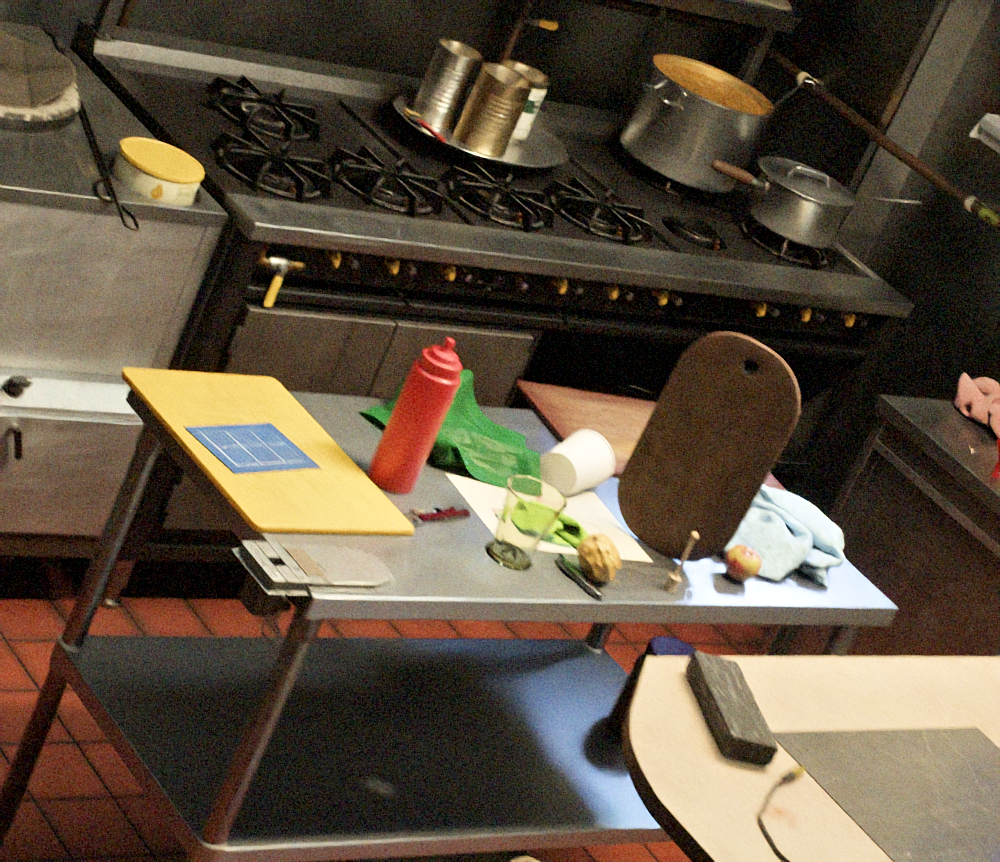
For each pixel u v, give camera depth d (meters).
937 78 6.364
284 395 4.410
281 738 4.445
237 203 5.098
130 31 5.632
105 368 5.138
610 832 4.602
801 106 6.588
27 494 5.085
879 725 3.549
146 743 4.276
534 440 4.677
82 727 5.038
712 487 4.399
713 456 4.386
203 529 5.406
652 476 4.438
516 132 5.989
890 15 6.382
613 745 4.861
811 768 3.363
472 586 4.093
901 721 3.586
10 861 4.593
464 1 6.257
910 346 6.421
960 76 6.351
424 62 6.293
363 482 4.237
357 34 6.145
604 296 5.727
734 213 6.351
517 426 4.703
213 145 5.360
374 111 5.977
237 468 4.104
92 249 4.969
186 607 5.581
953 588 5.629
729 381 4.347
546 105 6.334
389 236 5.258
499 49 6.391
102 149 5.131
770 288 5.902
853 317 6.145
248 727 4.022
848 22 6.484
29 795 4.783
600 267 5.588
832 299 6.031
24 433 4.995
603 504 4.550
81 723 5.048
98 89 5.414
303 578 3.876
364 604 3.934
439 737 4.647
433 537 4.190
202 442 4.136
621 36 6.573
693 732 3.330
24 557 5.505
